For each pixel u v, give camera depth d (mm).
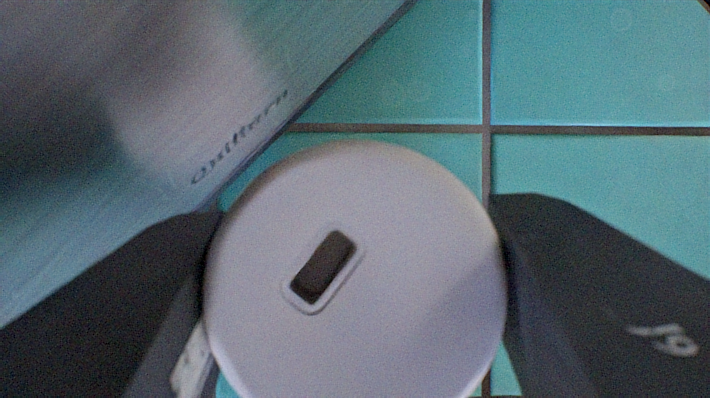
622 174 207
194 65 85
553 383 73
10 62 51
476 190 205
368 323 90
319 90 179
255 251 90
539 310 77
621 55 207
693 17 208
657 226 207
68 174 80
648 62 208
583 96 206
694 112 208
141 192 115
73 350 72
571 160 206
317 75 158
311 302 93
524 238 90
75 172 81
